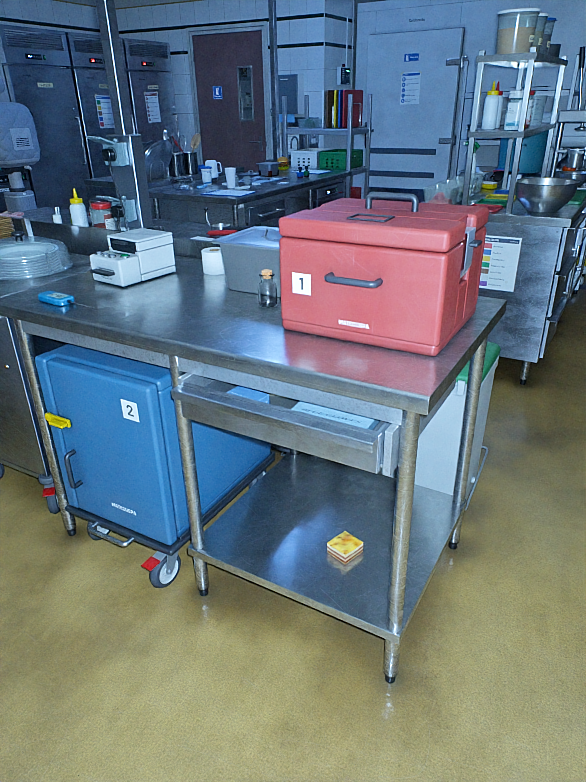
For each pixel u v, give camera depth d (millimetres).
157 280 1921
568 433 2747
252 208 3980
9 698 1575
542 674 1612
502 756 1416
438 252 1216
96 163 6103
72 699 1567
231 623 1780
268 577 1673
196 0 6370
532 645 1695
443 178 6415
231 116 6707
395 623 1481
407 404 1168
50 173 5665
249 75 9382
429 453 2128
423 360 1300
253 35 6208
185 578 1950
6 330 1920
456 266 1286
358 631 1745
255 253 1694
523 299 2988
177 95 6950
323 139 6273
